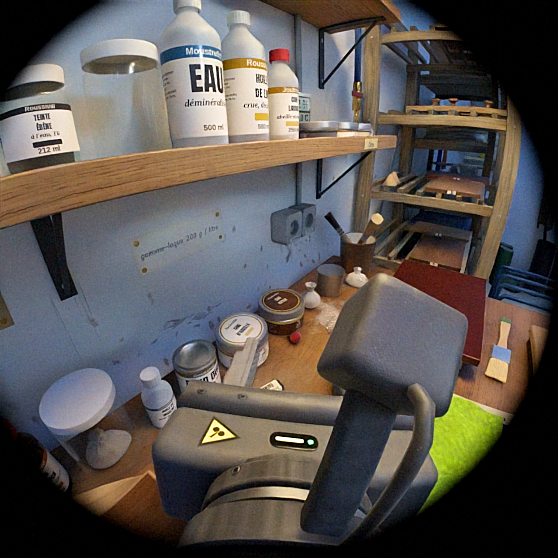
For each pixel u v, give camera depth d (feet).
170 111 0.965
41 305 1.058
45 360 1.113
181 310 1.669
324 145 1.246
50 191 0.501
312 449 0.303
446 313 0.170
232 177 1.706
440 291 1.941
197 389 0.421
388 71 3.241
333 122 1.501
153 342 1.566
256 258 2.113
